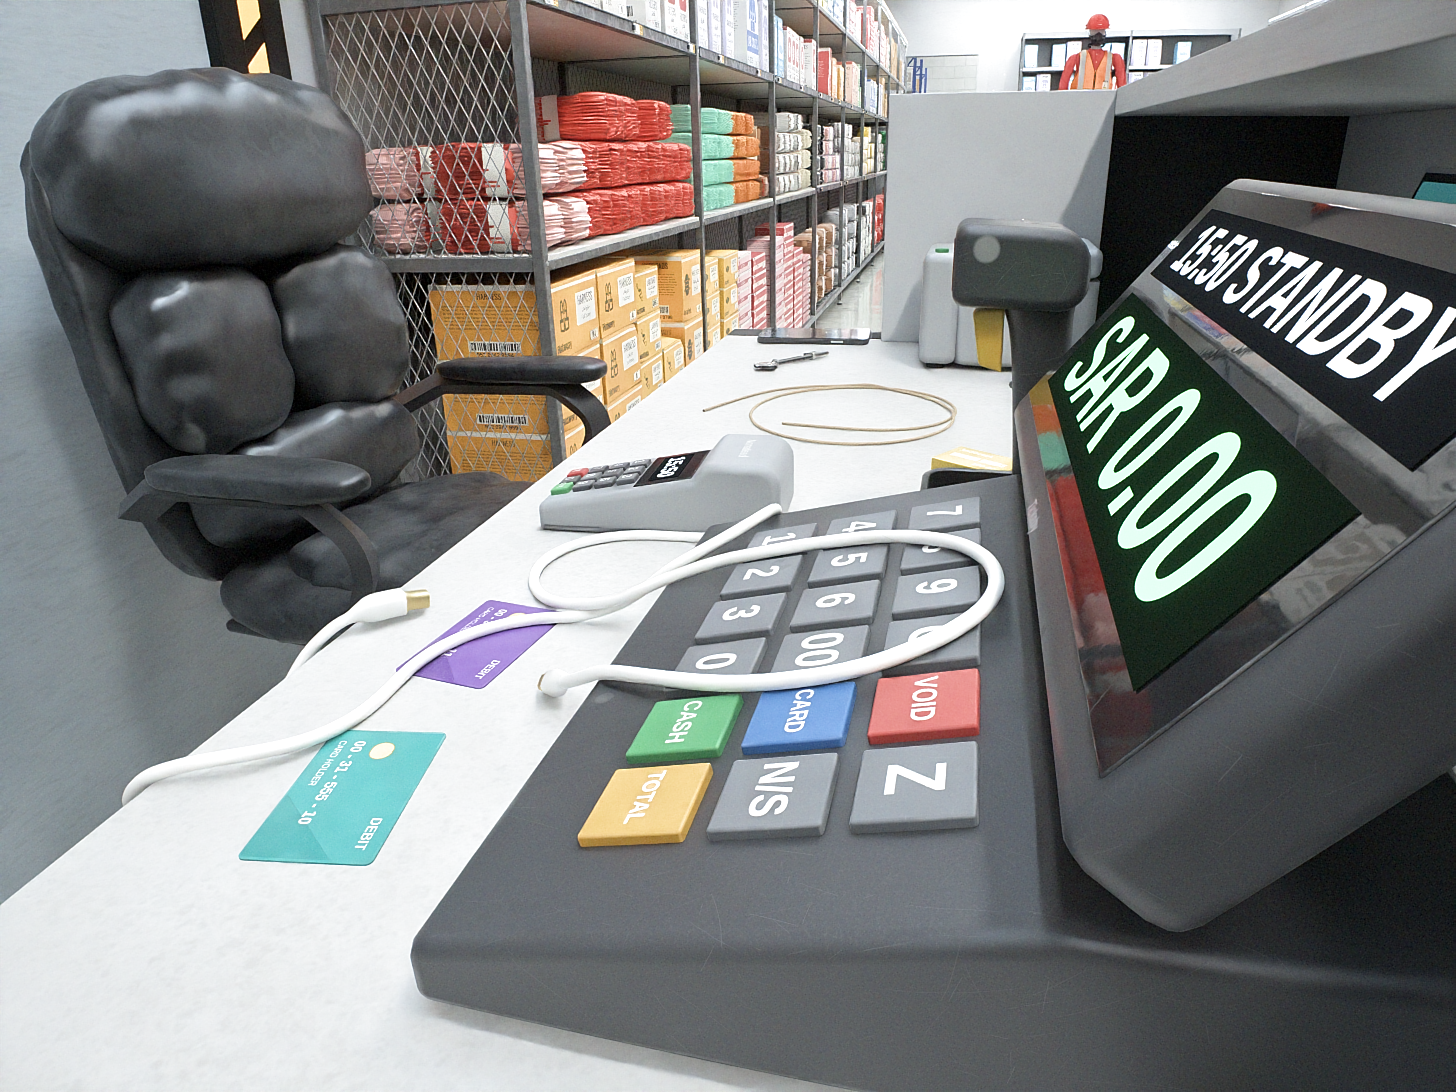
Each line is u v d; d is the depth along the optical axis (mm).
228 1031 272
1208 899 180
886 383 1020
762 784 288
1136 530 254
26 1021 274
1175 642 198
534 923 260
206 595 1606
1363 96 670
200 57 1492
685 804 288
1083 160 1100
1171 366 321
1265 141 1090
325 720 428
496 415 2013
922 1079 234
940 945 217
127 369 1140
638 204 2403
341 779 385
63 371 1303
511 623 503
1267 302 284
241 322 1214
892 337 1237
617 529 627
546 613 509
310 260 1351
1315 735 162
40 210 1070
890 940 222
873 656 332
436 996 269
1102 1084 220
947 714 297
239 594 1224
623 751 337
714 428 868
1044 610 277
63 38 1251
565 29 2077
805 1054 240
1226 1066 208
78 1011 278
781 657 365
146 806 370
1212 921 209
